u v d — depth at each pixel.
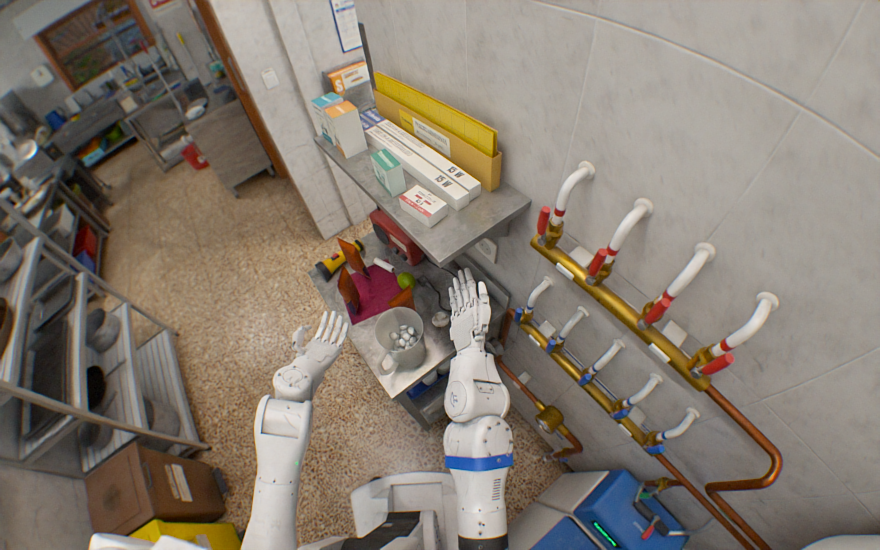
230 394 1.804
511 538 1.102
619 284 0.564
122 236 2.794
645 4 0.267
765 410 0.396
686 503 0.731
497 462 0.463
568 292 0.716
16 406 0.877
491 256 0.910
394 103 0.758
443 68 0.609
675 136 0.335
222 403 1.771
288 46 1.375
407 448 1.599
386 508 1.134
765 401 0.390
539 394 1.250
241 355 1.952
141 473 1.013
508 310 0.900
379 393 1.776
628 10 0.286
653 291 0.501
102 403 1.250
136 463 1.035
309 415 0.535
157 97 2.841
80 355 1.042
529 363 1.152
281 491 0.469
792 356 0.324
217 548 1.121
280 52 1.393
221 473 1.468
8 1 1.912
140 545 0.256
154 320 1.839
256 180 3.010
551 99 0.456
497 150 0.637
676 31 0.260
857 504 0.272
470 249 1.019
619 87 0.357
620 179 0.441
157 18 2.281
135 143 4.132
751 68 0.223
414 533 0.722
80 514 0.897
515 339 1.134
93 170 3.900
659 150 0.363
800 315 0.295
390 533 0.694
